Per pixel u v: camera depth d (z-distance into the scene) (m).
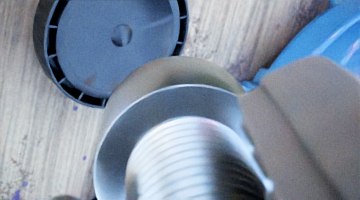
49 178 0.419
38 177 0.413
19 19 0.361
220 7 0.454
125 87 0.091
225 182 0.061
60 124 0.407
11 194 0.405
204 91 0.080
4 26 0.357
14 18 0.359
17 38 0.365
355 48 0.440
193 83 0.080
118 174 0.083
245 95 0.057
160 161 0.068
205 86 0.080
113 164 0.082
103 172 0.082
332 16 0.470
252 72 0.503
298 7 0.506
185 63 0.092
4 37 0.360
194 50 0.455
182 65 0.091
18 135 0.391
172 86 0.079
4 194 0.402
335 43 0.450
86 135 0.424
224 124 0.082
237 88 0.087
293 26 0.512
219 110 0.081
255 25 0.484
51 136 0.407
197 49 0.456
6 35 0.360
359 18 0.461
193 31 0.447
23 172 0.404
